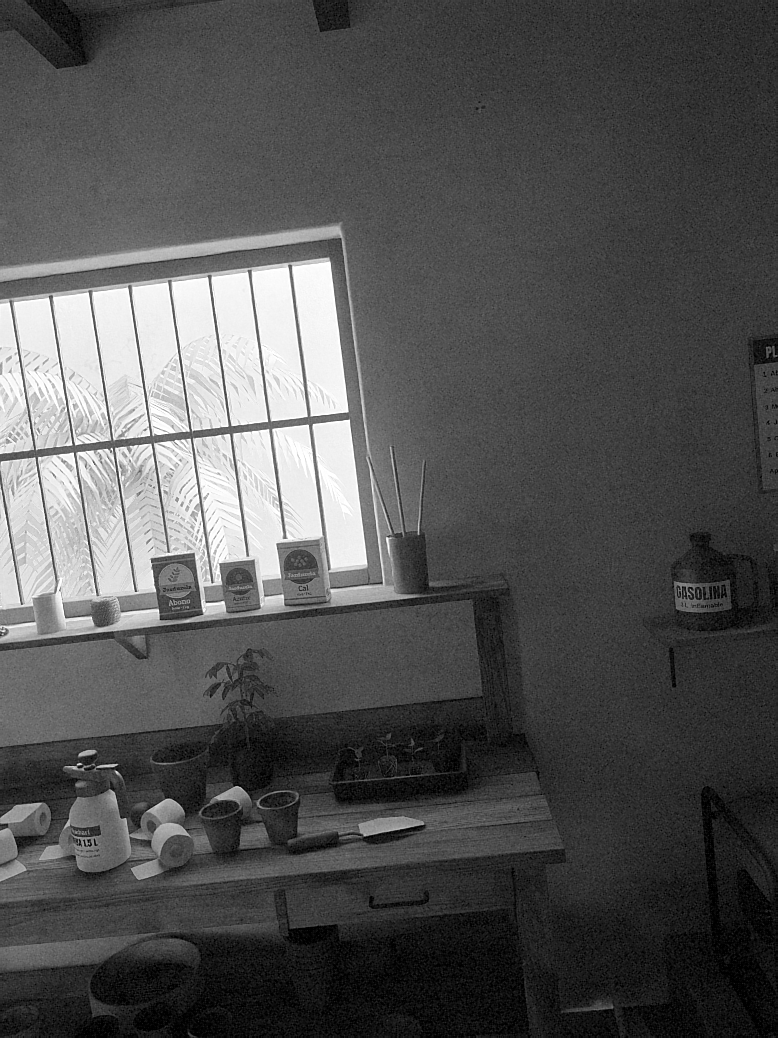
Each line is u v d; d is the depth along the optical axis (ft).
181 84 7.788
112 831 6.642
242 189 7.877
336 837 6.609
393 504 8.167
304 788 7.706
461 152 7.782
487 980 7.548
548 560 8.183
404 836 6.622
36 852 7.090
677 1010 8.303
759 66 7.622
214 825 6.615
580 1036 8.359
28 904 6.351
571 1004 8.693
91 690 8.468
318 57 7.725
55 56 7.556
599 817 8.459
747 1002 7.378
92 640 7.730
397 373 8.025
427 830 6.673
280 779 7.964
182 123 7.826
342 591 8.232
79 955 8.795
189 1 7.641
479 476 8.112
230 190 7.881
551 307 7.914
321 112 7.779
